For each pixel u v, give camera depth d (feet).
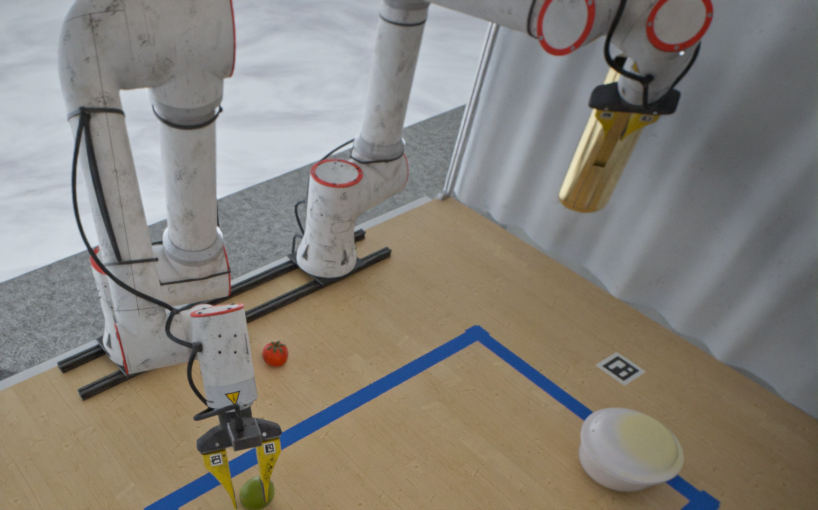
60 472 3.680
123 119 2.621
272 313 4.544
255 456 3.767
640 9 2.695
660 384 4.169
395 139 4.204
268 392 4.080
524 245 5.081
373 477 3.687
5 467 3.697
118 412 3.962
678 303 4.429
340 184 4.121
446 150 11.606
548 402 4.059
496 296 4.691
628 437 3.445
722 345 4.262
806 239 3.625
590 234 4.735
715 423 3.972
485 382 4.158
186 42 2.480
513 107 4.698
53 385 4.095
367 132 4.194
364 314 4.550
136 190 2.722
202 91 2.679
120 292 2.847
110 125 2.565
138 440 3.830
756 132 3.582
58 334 8.510
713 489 3.668
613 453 3.426
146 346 2.939
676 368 4.261
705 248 4.136
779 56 3.316
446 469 3.728
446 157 11.453
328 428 3.905
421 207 5.392
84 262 9.464
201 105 2.733
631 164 4.249
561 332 4.462
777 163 3.593
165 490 3.614
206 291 3.805
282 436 3.861
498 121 4.815
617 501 3.609
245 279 4.667
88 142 2.531
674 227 4.154
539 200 4.944
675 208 4.077
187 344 2.759
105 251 2.787
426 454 3.793
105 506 3.544
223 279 3.771
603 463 3.450
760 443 3.880
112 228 2.679
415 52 3.769
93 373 4.163
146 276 2.836
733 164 3.745
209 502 3.568
